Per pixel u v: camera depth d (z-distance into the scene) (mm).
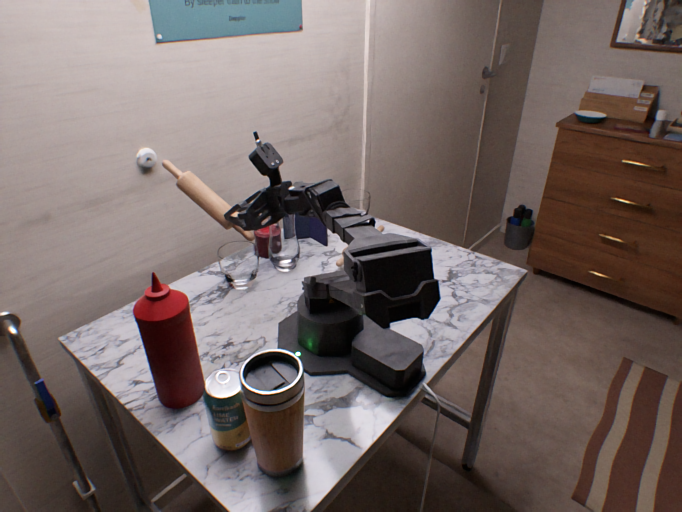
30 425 973
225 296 1015
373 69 1445
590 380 1830
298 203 813
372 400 759
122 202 969
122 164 941
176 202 1070
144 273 1067
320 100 1323
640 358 1940
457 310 975
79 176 884
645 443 1559
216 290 1035
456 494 1411
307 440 691
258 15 1068
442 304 993
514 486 1434
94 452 1124
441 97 1827
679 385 1791
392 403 754
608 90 2191
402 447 1559
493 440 1584
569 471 1479
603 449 1538
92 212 926
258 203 816
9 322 854
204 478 635
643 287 2121
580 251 2252
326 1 1214
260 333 906
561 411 1694
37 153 814
